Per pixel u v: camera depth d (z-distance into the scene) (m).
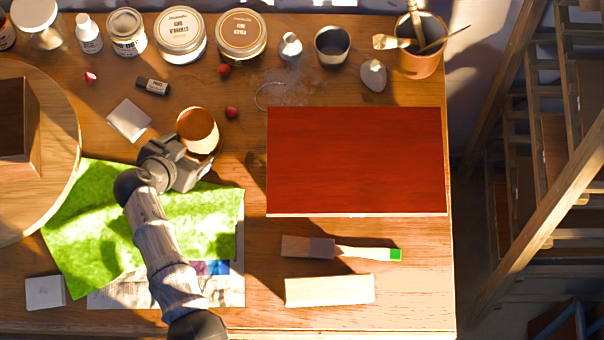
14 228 1.746
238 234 1.820
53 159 1.798
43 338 2.403
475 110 2.478
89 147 1.883
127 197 1.629
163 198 1.825
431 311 1.774
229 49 1.897
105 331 1.751
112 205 1.810
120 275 1.776
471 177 2.799
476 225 2.745
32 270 1.789
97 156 1.877
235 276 1.790
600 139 1.419
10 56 1.956
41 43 1.936
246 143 1.892
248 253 1.809
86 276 1.781
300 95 1.932
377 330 1.761
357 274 1.751
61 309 1.763
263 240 1.819
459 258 2.708
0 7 2.012
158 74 1.945
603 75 1.696
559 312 2.325
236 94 1.930
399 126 1.848
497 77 2.215
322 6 2.014
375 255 1.802
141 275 1.787
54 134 1.816
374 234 1.827
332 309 1.772
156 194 1.710
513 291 2.675
